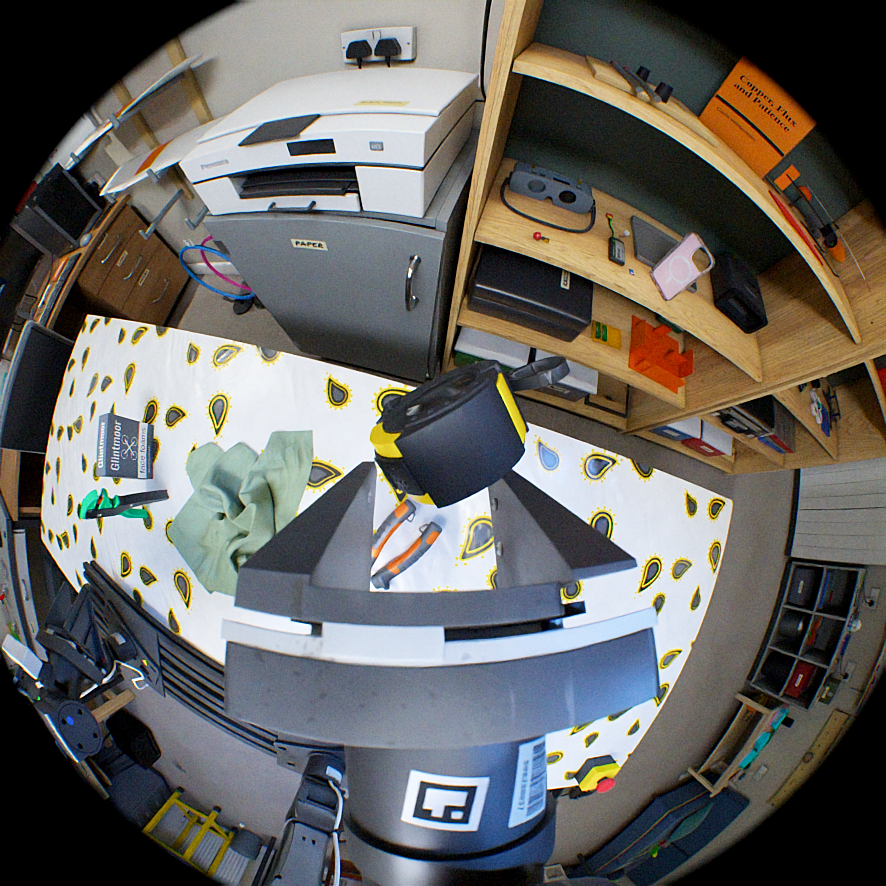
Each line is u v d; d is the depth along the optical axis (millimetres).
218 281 1168
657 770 953
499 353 963
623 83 126
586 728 379
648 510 438
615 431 1198
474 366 149
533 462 434
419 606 52
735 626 1125
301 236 421
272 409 417
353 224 385
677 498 444
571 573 61
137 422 350
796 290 319
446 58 243
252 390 418
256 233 410
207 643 357
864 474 582
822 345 268
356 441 421
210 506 366
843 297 155
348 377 431
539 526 83
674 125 132
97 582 302
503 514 124
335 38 170
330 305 669
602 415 1128
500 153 407
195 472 384
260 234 413
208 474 357
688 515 442
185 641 351
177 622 355
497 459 124
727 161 137
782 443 737
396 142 235
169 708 830
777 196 161
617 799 907
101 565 343
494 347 964
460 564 409
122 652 245
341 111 214
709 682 1068
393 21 144
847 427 448
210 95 221
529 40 144
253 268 531
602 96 141
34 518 414
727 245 435
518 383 154
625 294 464
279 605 53
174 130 282
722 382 622
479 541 415
